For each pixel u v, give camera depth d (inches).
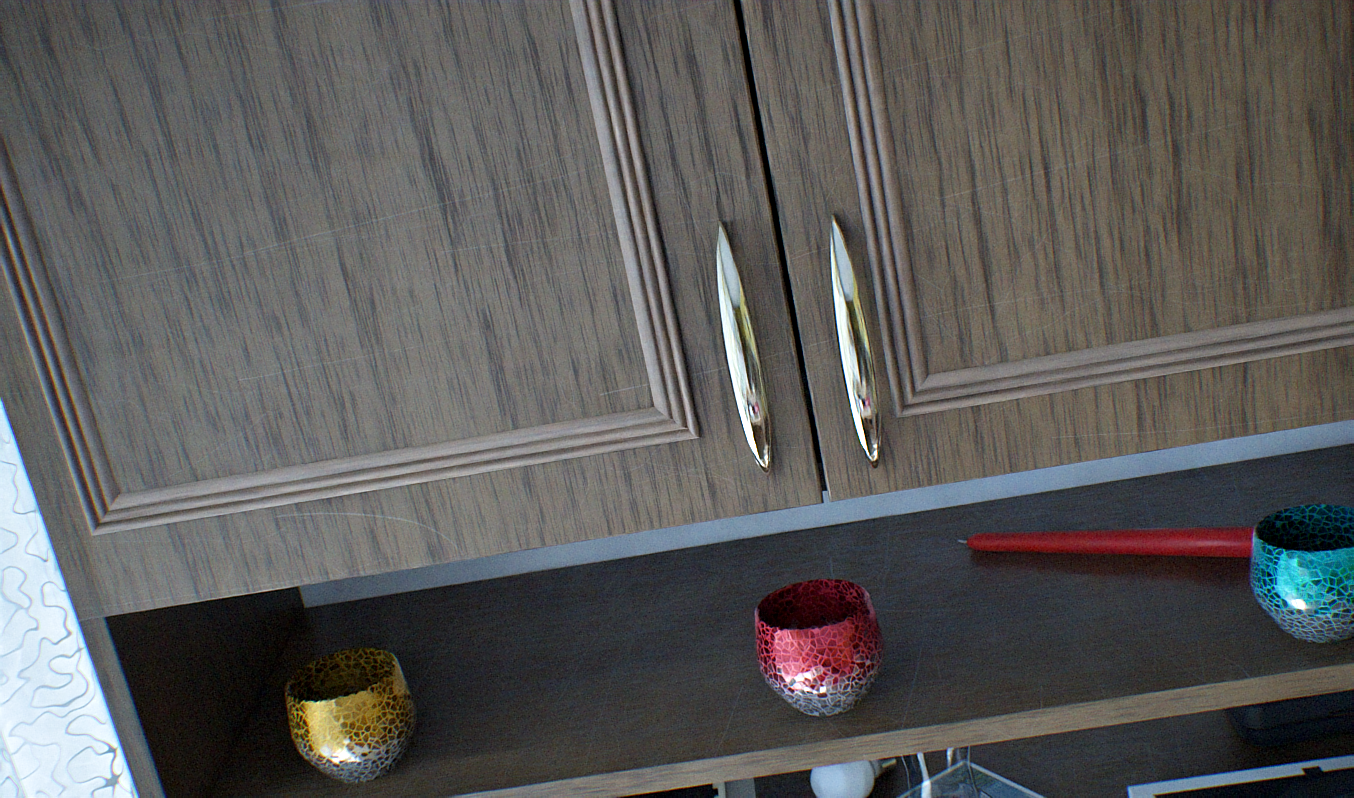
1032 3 34.65
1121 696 41.27
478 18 34.90
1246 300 36.67
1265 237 36.21
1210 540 46.72
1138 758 51.48
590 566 53.87
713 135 35.64
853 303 35.72
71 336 37.30
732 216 36.21
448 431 37.92
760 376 36.24
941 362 37.23
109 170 36.06
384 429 37.92
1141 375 37.04
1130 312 36.79
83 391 37.67
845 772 50.85
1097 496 52.10
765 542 53.24
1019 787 51.07
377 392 37.63
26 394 37.76
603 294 36.82
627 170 35.72
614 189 35.94
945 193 35.98
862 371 36.12
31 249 36.55
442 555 38.93
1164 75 35.10
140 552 39.00
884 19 34.80
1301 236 36.19
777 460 38.04
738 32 34.94
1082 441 37.80
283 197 36.20
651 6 34.77
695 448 37.97
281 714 48.14
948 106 35.37
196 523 38.74
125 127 35.75
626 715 44.64
